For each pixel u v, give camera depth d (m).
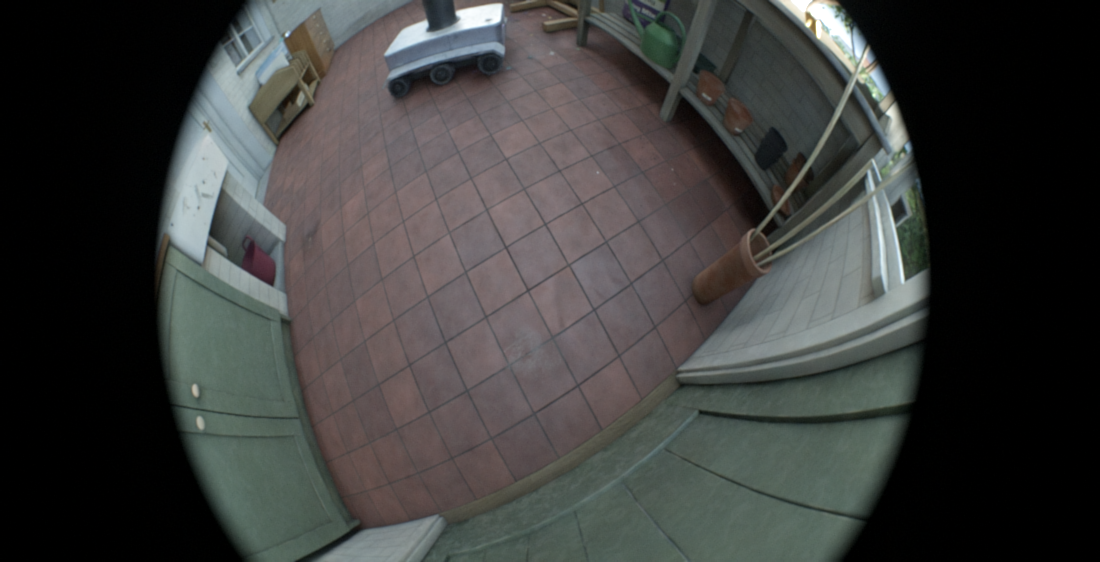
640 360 0.788
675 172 0.980
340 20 1.361
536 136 1.014
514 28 1.328
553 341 0.805
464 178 0.959
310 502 0.390
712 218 0.927
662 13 0.688
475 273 0.860
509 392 0.764
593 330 0.814
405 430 0.720
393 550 0.385
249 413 0.307
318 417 0.698
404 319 0.817
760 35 0.522
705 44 0.920
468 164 0.977
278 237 0.843
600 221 0.910
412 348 0.793
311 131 1.152
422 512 0.637
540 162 0.976
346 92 1.238
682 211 0.930
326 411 0.710
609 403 0.755
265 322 0.579
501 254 0.877
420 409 0.742
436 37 0.899
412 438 0.714
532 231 0.898
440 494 0.664
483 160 0.981
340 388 0.741
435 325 0.814
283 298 0.798
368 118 1.105
